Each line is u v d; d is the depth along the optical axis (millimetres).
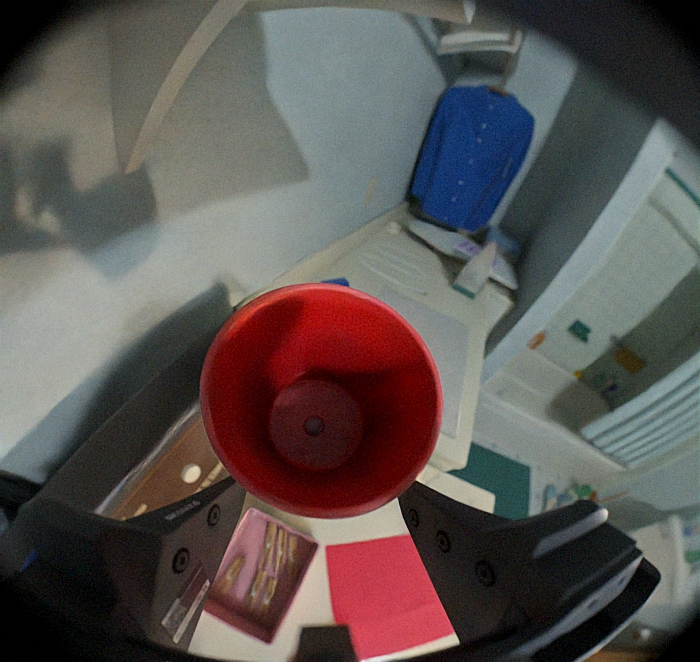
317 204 626
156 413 247
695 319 943
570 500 1288
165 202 262
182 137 229
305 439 164
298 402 178
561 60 680
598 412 1603
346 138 556
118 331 279
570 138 920
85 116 115
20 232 111
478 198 1136
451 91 857
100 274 221
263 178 406
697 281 843
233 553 278
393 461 107
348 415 181
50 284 162
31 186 103
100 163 158
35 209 117
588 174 763
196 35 79
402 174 1126
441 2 85
